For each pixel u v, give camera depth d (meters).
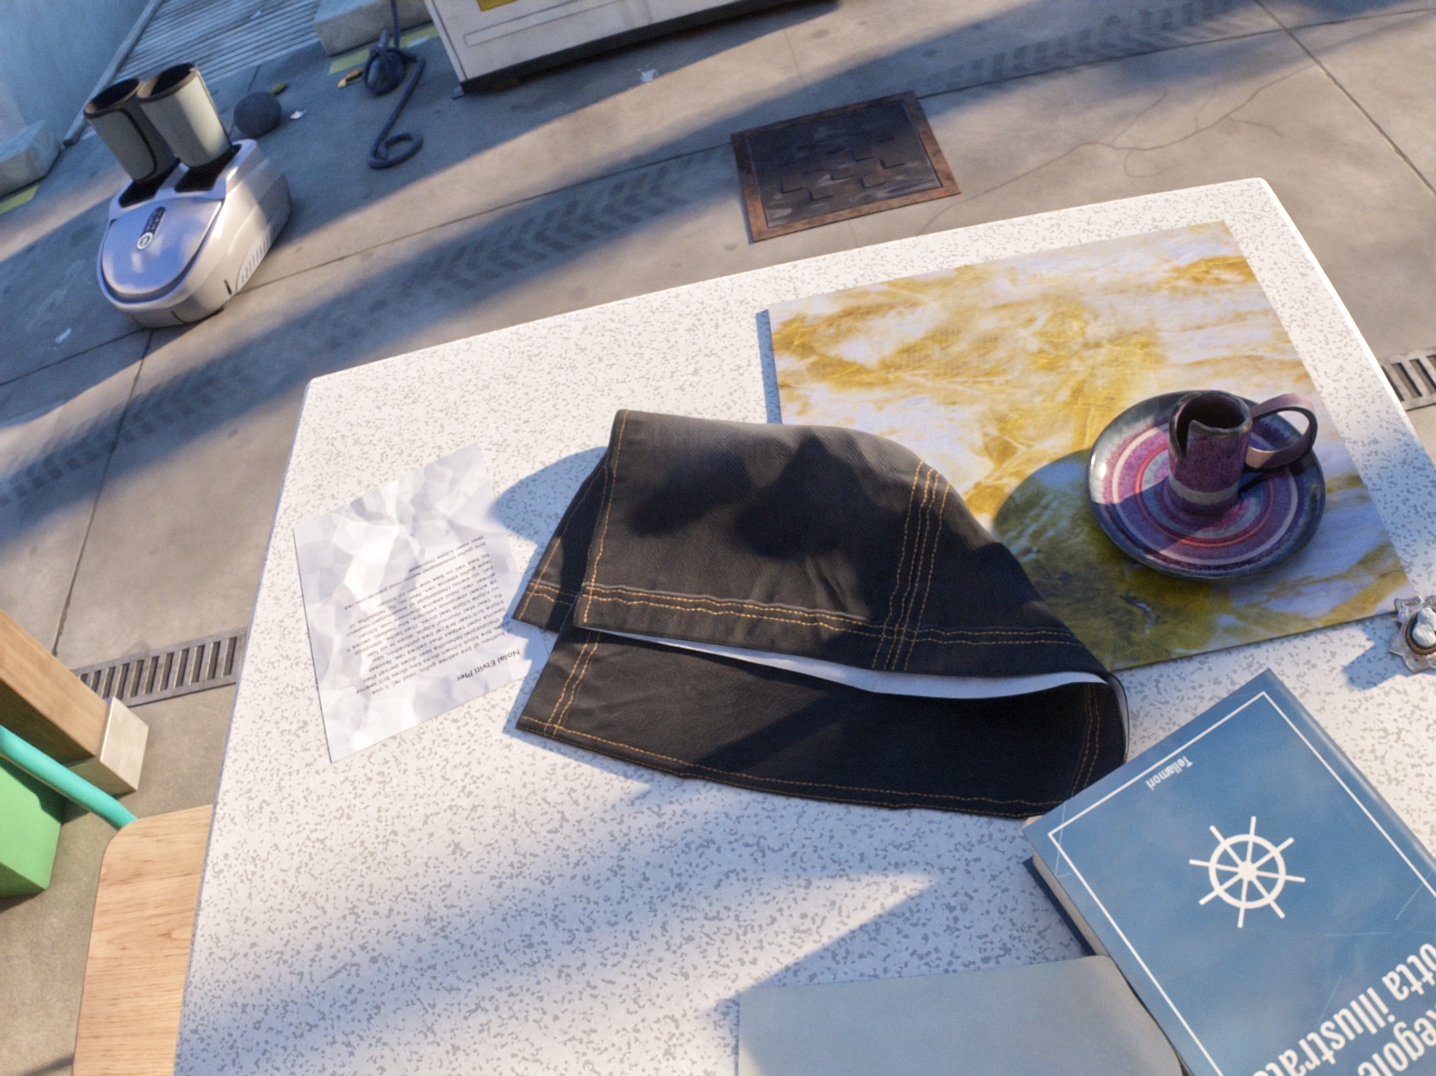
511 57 2.460
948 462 0.601
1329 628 0.490
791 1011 0.454
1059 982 0.432
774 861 0.497
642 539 0.613
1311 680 0.478
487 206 2.241
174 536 1.887
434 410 0.733
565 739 0.558
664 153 2.196
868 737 0.517
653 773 0.538
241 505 1.886
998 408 0.615
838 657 0.540
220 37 3.361
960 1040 0.429
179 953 0.867
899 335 0.666
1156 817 0.427
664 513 0.616
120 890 0.918
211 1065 0.496
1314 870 0.395
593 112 2.366
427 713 0.591
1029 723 0.501
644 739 0.546
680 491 0.616
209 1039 0.505
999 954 0.446
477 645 0.609
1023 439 0.598
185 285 2.184
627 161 2.211
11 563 1.981
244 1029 0.504
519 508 0.662
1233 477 0.508
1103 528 0.536
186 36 3.480
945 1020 0.435
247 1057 0.495
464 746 0.573
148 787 1.573
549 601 0.611
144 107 2.107
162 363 2.231
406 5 2.865
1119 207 0.693
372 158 2.475
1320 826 0.405
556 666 0.584
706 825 0.515
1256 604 0.505
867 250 0.723
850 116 2.121
